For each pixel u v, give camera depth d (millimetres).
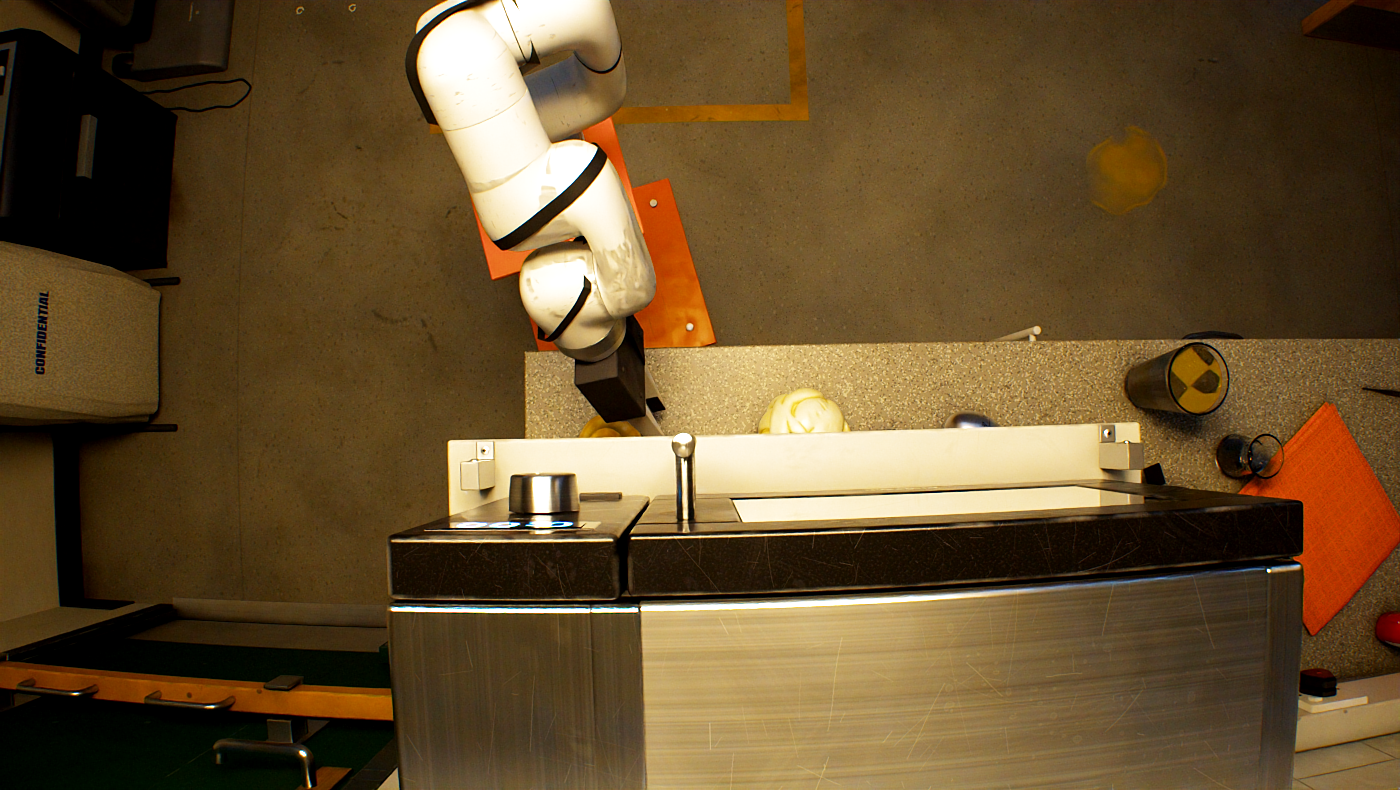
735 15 2078
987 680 393
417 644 389
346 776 1055
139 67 1966
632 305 794
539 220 724
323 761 1110
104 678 1164
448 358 2032
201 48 1987
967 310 2055
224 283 2031
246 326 2028
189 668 1535
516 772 387
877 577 396
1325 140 2093
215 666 1564
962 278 2059
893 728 391
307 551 2007
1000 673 393
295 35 2061
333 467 2017
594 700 390
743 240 2054
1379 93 2104
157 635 1781
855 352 1132
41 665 1190
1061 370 1135
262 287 2032
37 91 1487
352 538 2010
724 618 392
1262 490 1119
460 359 2033
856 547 396
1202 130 2087
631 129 2062
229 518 2007
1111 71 2089
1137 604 395
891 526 398
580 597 394
